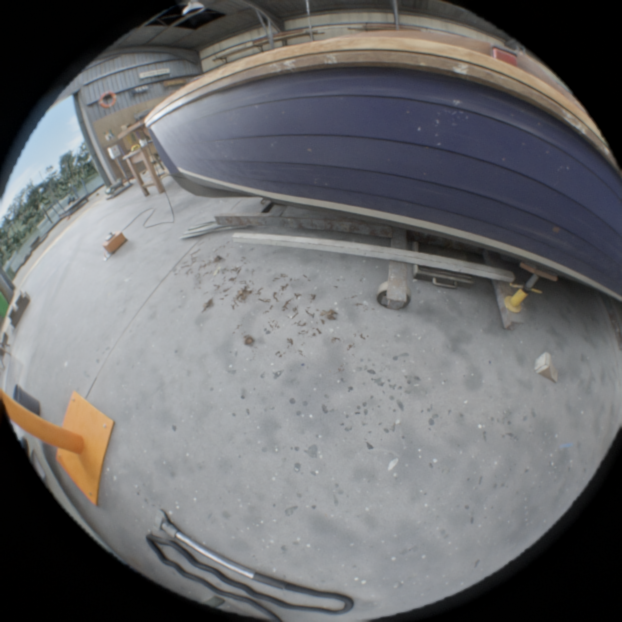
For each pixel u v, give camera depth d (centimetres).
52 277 177.8
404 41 14.2
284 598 25.2
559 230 26.6
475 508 41.2
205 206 199.4
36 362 88.8
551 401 57.0
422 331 89.7
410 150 30.4
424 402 70.6
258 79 27.2
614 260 18.9
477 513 39.6
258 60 23.2
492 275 81.4
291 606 21.0
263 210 143.0
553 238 29.6
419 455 58.8
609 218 14.4
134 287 129.3
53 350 96.9
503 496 40.4
